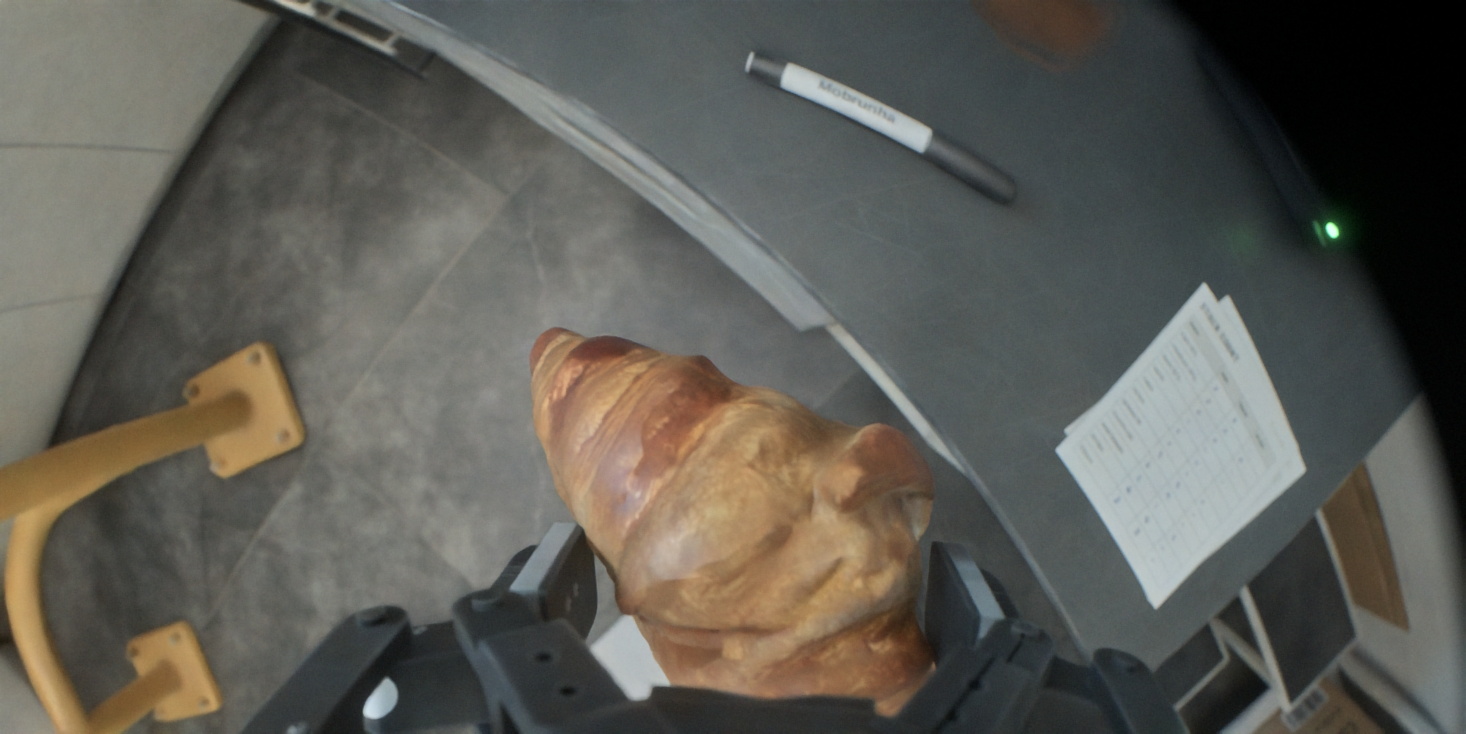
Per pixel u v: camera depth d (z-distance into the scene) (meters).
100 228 1.105
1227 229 0.145
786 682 0.133
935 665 0.131
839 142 0.233
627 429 0.134
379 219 1.137
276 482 1.491
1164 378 0.209
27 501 0.948
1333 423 0.153
